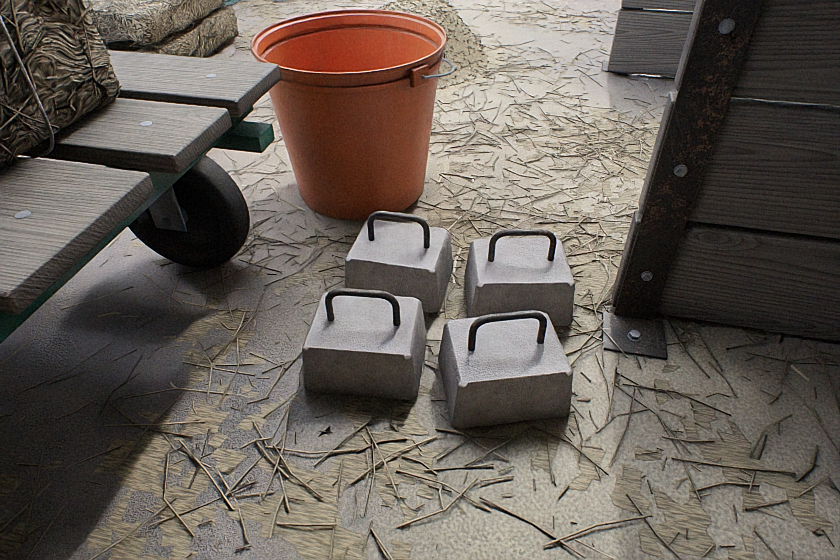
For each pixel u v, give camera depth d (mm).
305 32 995
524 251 786
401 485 604
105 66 596
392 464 622
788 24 530
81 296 839
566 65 1516
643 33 1370
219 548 556
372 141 867
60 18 545
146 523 576
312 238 941
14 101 508
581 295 826
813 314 719
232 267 886
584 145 1165
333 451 631
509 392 627
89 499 597
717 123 594
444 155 1141
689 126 603
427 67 823
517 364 632
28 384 715
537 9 1901
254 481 610
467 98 1360
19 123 515
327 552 551
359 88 796
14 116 502
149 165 551
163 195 777
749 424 657
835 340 755
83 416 677
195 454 636
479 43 1525
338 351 652
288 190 1056
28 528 573
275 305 813
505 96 1367
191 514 583
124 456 629
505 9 1907
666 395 689
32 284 410
